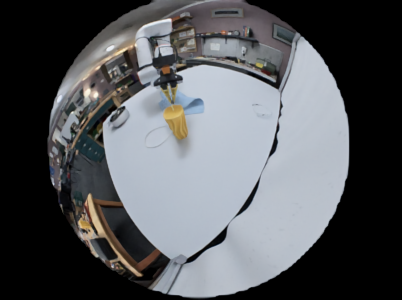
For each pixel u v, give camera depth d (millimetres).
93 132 967
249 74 958
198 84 605
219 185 264
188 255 144
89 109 1428
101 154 1169
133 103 572
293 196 84
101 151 1150
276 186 156
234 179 269
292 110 252
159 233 187
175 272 63
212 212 224
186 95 525
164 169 300
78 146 609
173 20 504
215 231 191
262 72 690
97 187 944
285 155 174
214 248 150
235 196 242
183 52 1481
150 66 291
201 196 251
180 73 819
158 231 191
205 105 457
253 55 781
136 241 579
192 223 209
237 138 344
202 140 349
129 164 315
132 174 293
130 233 636
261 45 535
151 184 274
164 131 385
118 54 1570
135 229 691
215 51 1112
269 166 238
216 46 1001
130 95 2373
